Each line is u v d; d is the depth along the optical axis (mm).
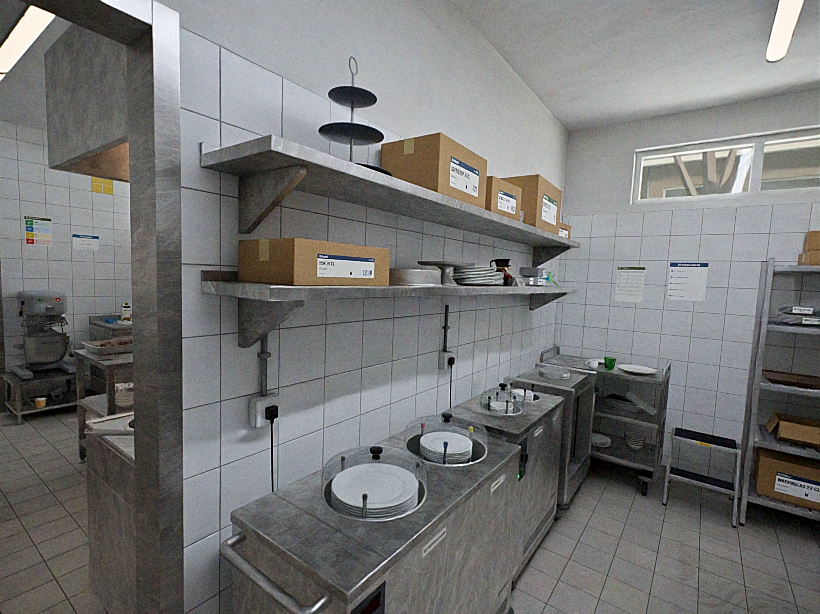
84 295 4630
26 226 4194
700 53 2354
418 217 1841
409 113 1790
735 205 2988
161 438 1060
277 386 1345
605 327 3544
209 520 1192
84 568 2089
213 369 1163
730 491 2676
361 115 1555
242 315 1191
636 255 3379
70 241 4490
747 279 2966
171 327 1057
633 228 3383
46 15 2117
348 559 956
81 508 2594
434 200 1436
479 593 1429
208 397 1158
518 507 1868
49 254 4358
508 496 1584
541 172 3181
